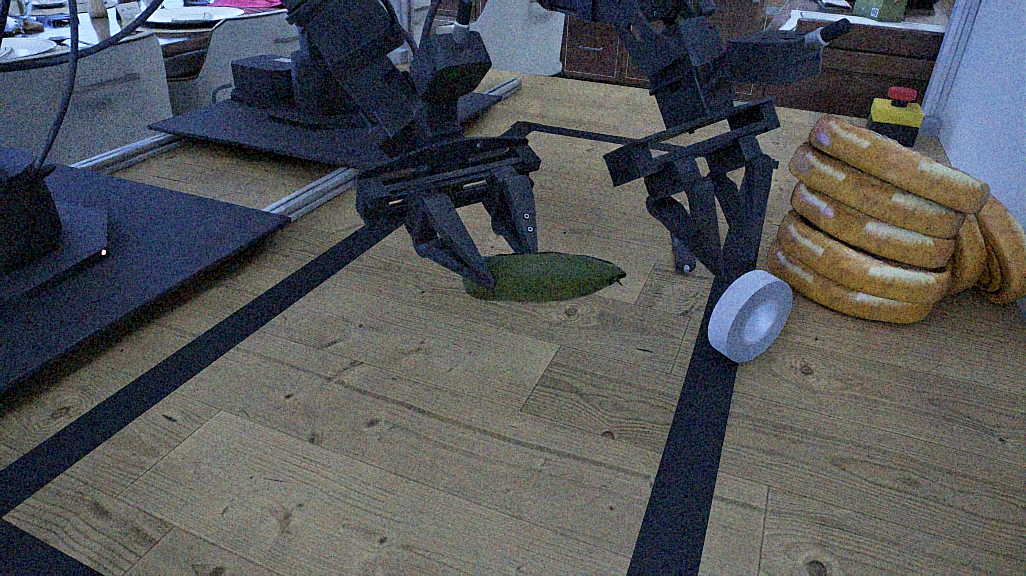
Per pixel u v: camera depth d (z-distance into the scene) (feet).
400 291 1.961
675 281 2.062
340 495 1.291
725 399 1.576
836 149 1.833
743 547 1.212
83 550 1.159
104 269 1.849
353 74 1.769
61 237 1.947
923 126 3.498
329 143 2.831
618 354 1.722
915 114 3.250
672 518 1.265
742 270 2.136
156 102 4.996
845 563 1.186
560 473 1.359
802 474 1.373
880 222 1.800
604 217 2.461
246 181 2.664
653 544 1.212
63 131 4.364
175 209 2.209
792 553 1.202
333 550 1.181
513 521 1.250
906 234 1.778
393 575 1.141
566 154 3.055
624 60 13.327
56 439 1.390
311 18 1.680
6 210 1.721
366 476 1.335
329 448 1.399
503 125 3.413
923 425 1.514
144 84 4.825
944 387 1.638
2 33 1.762
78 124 4.435
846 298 1.893
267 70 3.225
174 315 1.815
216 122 3.049
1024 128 2.275
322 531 1.216
